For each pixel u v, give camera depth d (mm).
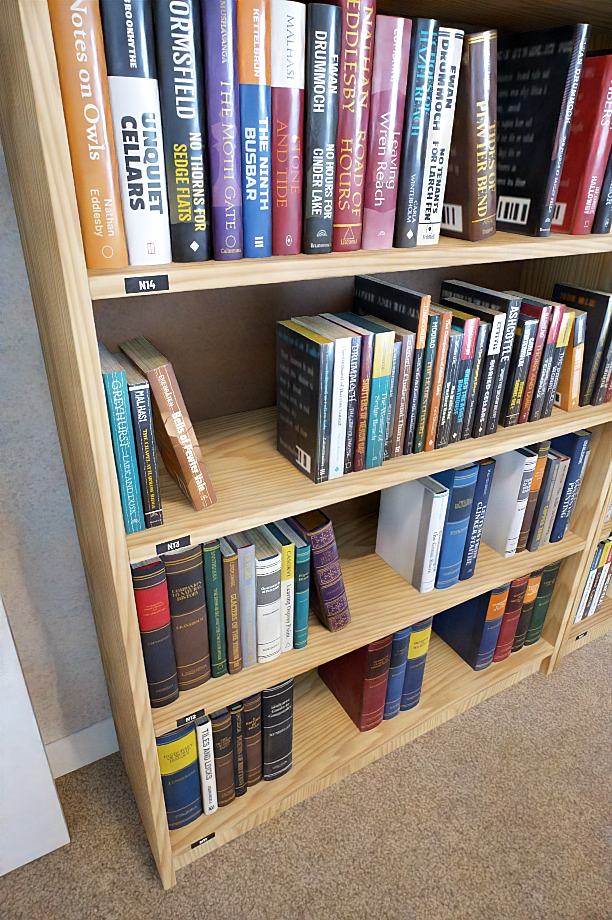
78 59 461
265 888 949
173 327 854
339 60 562
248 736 944
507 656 1271
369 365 737
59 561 932
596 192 813
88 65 466
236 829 1007
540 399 951
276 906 927
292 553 815
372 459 807
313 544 825
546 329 891
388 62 587
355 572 1066
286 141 573
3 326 753
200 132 531
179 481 726
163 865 911
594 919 921
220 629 811
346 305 989
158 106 510
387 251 663
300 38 541
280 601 841
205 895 938
